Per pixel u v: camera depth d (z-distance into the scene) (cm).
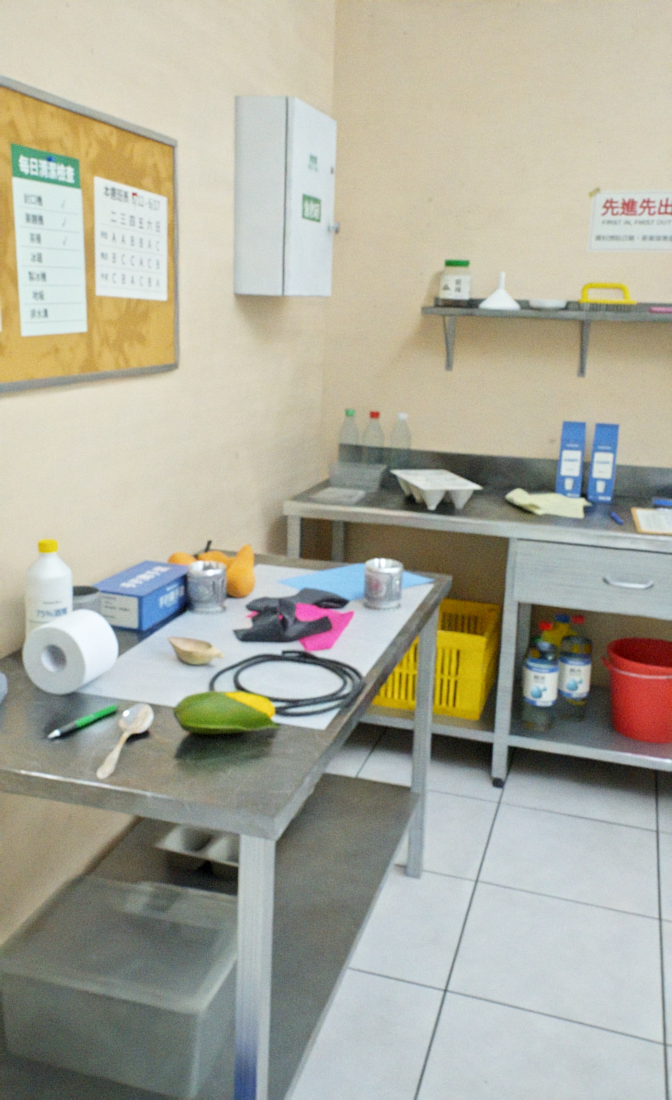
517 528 276.7
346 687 167.0
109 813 225.0
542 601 280.2
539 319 319.0
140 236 209.4
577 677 299.8
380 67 317.0
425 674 238.8
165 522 236.6
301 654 178.4
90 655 159.0
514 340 322.4
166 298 223.3
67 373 188.0
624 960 224.7
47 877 202.7
